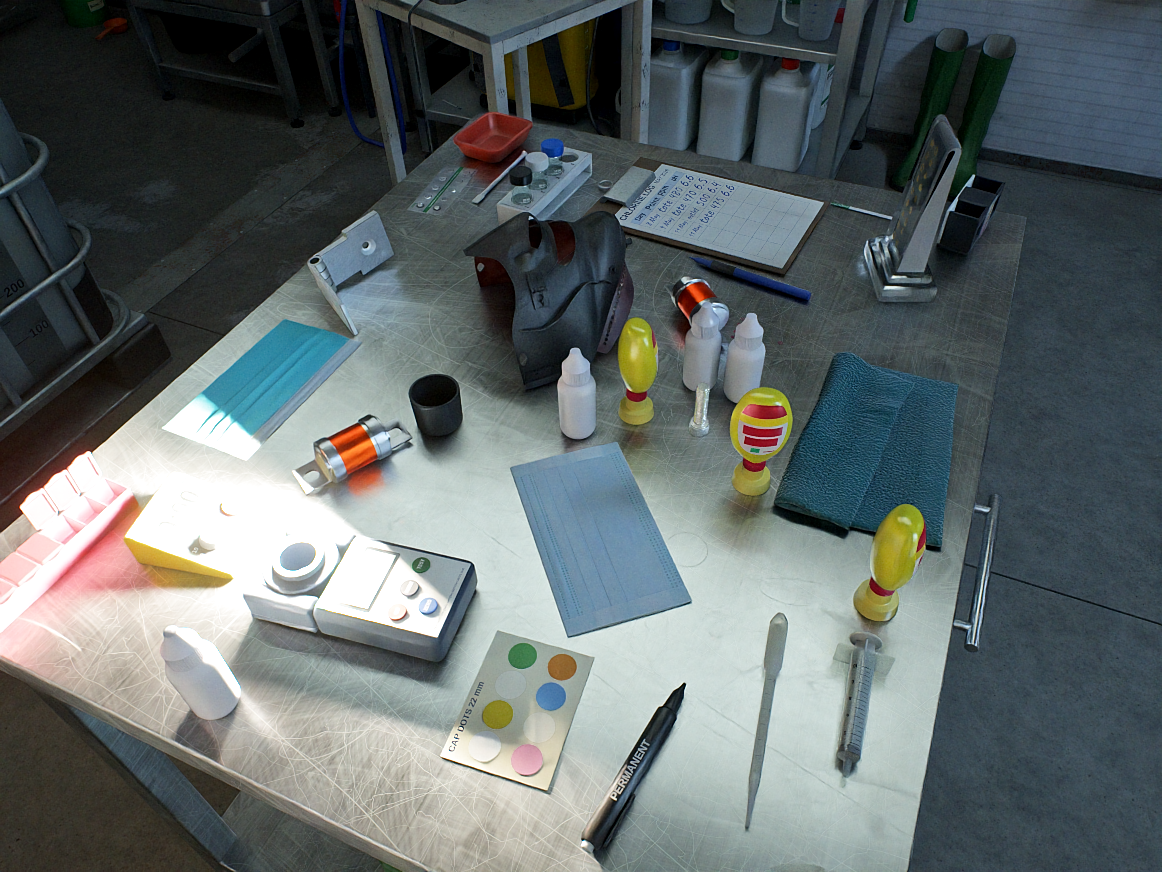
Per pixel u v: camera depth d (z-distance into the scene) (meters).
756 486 0.711
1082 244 2.349
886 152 2.716
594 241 0.807
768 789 0.550
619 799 0.534
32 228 1.678
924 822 1.310
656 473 0.737
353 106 3.015
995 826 1.304
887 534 0.574
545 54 2.350
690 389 0.804
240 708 0.595
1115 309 2.152
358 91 3.097
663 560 0.671
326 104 3.030
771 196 1.031
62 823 1.335
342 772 0.563
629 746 0.571
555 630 0.633
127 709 0.597
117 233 2.485
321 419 0.791
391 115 2.110
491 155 1.089
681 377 0.820
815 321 0.874
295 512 0.715
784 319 0.877
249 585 0.628
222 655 0.624
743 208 1.014
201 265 2.361
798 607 0.642
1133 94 2.390
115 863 1.293
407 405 0.801
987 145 2.638
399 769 0.564
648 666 0.611
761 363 0.760
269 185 2.648
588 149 1.128
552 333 0.800
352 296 0.919
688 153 1.116
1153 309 2.149
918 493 0.709
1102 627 1.534
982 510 0.826
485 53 1.698
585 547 0.680
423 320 0.888
